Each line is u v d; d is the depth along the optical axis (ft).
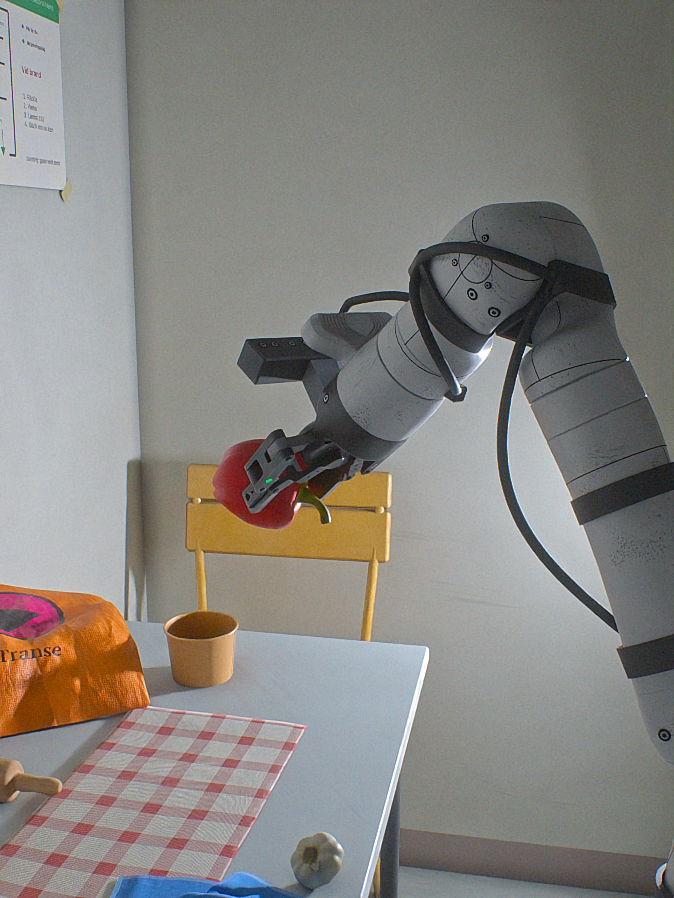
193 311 6.081
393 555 6.162
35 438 4.980
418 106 5.553
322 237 5.822
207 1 5.659
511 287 1.955
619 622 1.959
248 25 5.643
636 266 5.503
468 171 5.575
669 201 5.394
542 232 1.958
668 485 1.917
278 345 2.546
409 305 2.215
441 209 5.650
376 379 2.293
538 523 5.933
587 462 1.959
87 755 3.490
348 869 2.884
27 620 4.068
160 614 6.583
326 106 5.654
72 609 4.208
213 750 3.539
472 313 2.039
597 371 1.955
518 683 6.179
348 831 3.071
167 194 5.954
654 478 1.913
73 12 5.141
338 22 5.540
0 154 4.492
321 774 3.400
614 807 6.230
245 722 3.739
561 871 6.399
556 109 5.409
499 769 6.332
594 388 1.944
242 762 3.459
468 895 6.326
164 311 6.118
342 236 5.797
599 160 5.422
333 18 5.541
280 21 5.602
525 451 5.854
